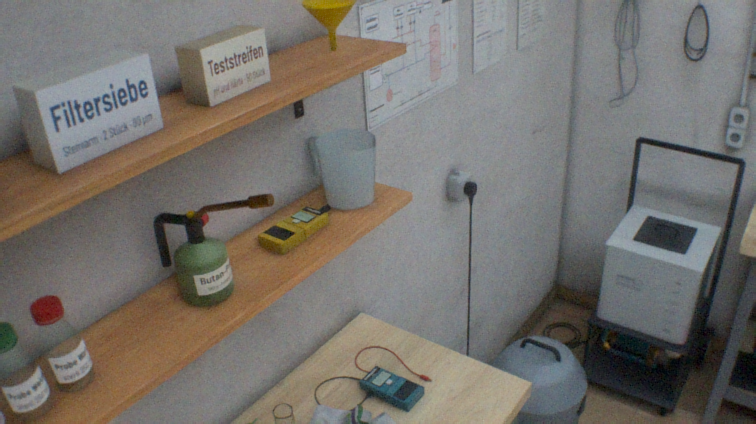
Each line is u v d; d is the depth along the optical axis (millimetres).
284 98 976
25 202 704
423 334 2028
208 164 1145
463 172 1909
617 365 2548
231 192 1209
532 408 2025
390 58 1172
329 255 1174
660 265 2154
